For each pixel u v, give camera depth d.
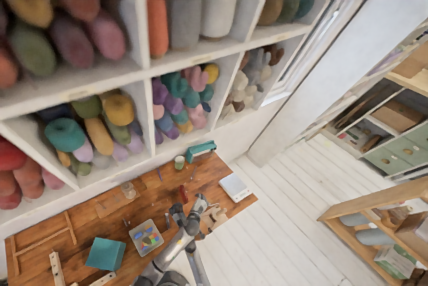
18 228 0.927
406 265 1.383
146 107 0.410
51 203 0.513
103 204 1.007
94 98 0.473
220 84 0.529
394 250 1.444
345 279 1.488
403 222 1.307
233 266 1.524
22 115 0.372
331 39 1.059
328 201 1.893
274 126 1.698
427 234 1.146
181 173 1.167
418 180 1.211
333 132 2.370
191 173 1.170
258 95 0.727
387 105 1.874
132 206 1.031
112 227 0.961
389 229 1.285
